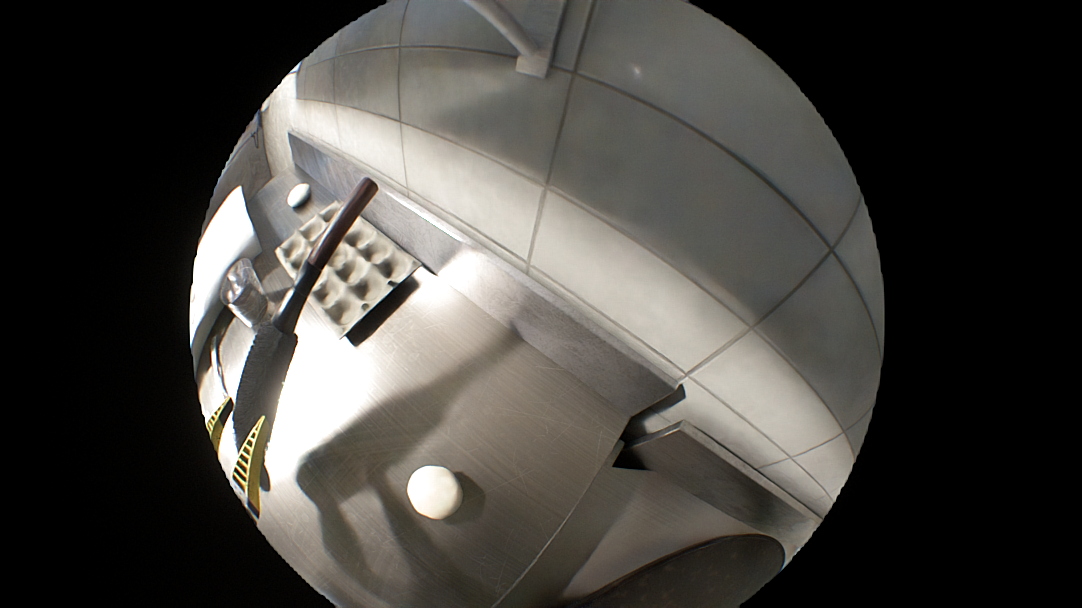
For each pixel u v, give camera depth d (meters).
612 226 0.229
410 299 0.417
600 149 0.189
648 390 0.320
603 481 0.407
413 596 0.223
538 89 0.177
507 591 0.251
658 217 0.199
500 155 0.242
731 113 0.117
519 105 0.195
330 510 0.255
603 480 0.408
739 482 0.300
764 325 0.195
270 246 0.418
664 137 0.156
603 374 0.353
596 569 0.335
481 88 0.198
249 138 0.662
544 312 0.339
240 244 0.321
